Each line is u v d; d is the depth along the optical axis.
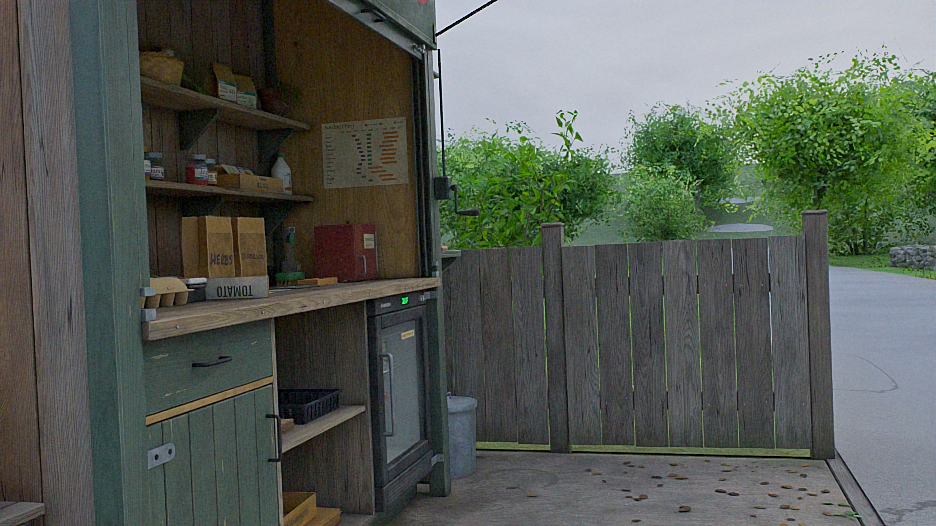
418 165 3.213
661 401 3.710
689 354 3.672
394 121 3.235
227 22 3.112
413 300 3.030
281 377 2.740
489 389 3.920
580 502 3.087
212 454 1.812
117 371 1.445
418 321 3.180
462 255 3.936
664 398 3.706
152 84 2.362
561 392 3.844
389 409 3.191
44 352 1.494
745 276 3.600
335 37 3.291
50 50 1.472
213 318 1.704
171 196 2.735
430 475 3.237
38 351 1.497
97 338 1.453
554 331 3.845
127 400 1.462
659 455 3.825
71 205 1.469
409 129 3.220
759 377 3.596
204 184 2.631
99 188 1.443
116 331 1.445
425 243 3.183
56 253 1.481
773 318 3.574
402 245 3.241
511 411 3.895
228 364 1.886
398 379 3.178
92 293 1.454
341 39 3.284
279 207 3.278
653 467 3.519
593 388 3.789
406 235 3.236
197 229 2.448
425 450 3.100
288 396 2.685
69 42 1.461
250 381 1.974
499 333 3.899
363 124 3.269
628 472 3.459
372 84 3.255
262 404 2.024
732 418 3.631
